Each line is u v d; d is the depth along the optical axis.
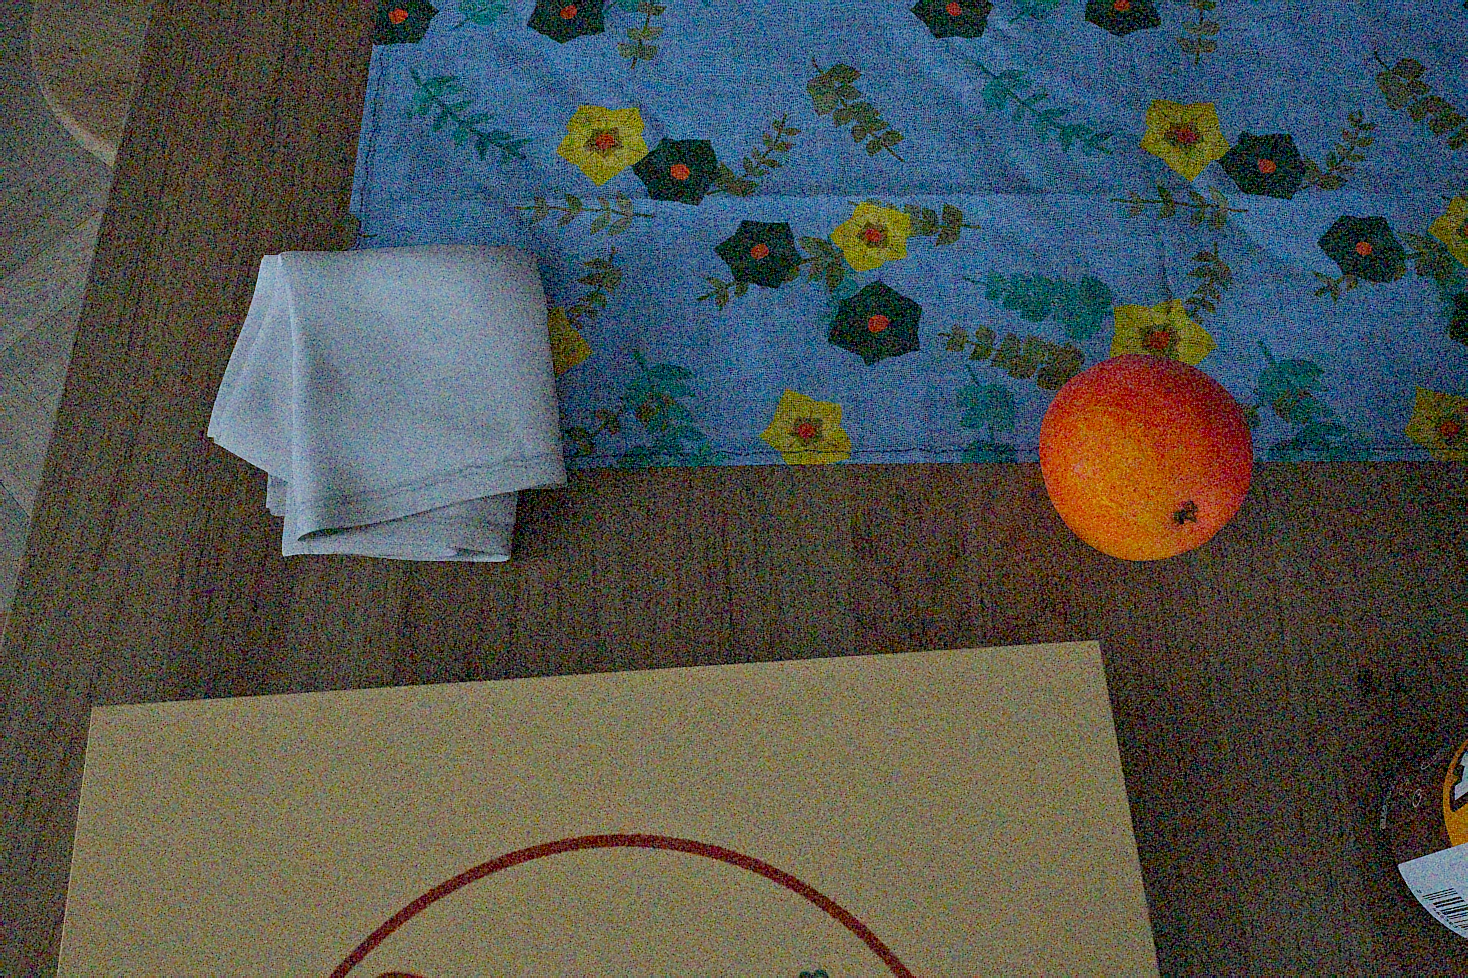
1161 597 0.486
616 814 0.413
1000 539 0.496
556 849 0.409
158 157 0.575
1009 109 0.575
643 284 0.543
